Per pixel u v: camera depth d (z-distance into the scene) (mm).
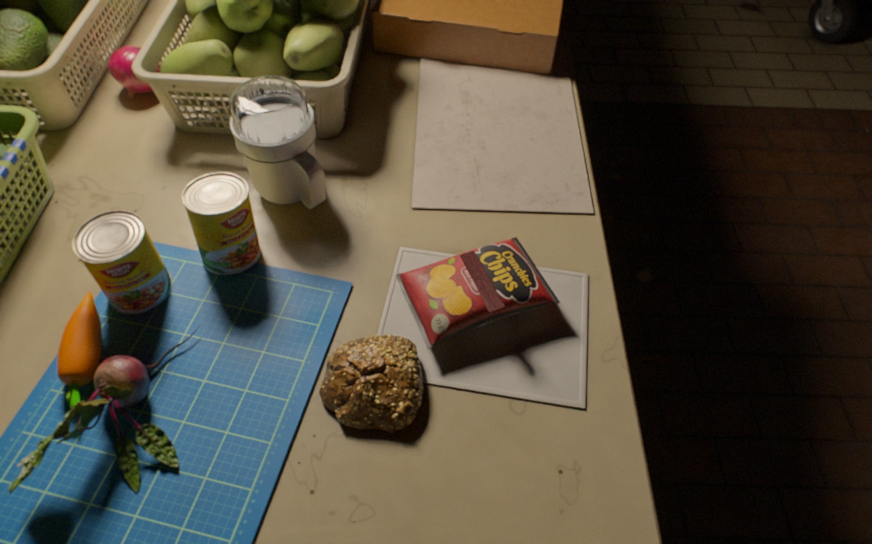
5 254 806
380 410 666
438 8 1050
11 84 878
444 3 1060
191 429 668
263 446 658
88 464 642
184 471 640
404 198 889
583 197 893
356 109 1006
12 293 773
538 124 989
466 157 938
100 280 703
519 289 739
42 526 604
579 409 698
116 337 734
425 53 1081
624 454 668
